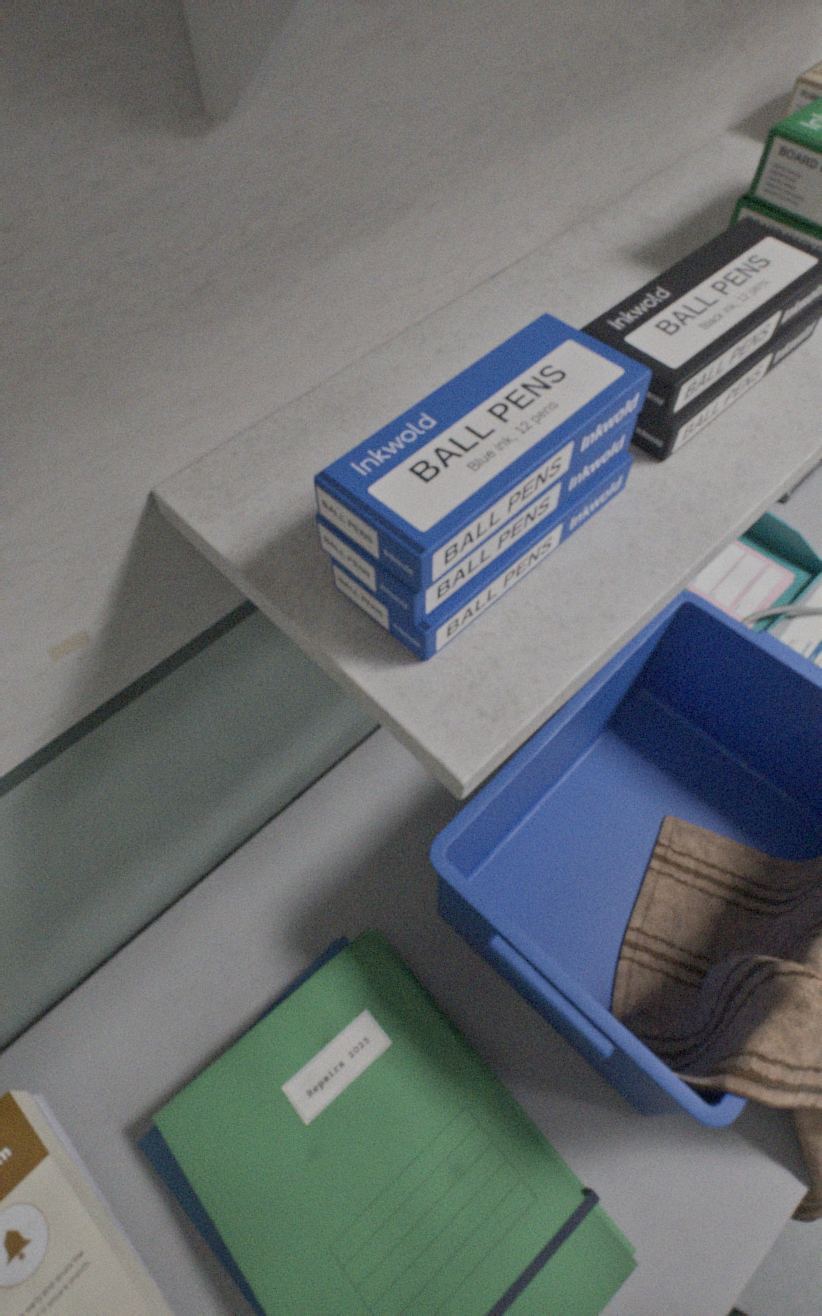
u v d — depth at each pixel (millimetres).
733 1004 581
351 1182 585
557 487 350
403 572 309
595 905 724
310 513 402
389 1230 570
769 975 543
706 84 544
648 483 408
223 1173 590
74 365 339
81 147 287
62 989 712
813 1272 1264
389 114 373
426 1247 564
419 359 464
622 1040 515
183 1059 667
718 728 791
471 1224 570
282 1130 604
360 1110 610
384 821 775
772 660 673
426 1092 615
